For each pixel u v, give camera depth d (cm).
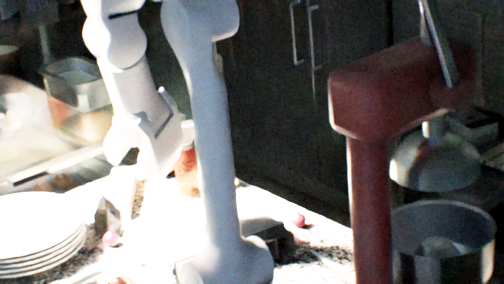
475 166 117.2
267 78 380.5
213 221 140.1
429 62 110.3
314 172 377.0
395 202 350.9
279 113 381.6
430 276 118.7
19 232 176.5
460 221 128.4
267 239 167.5
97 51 151.9
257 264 143.9
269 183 409.2
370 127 107.6
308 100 366.9
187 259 164.1
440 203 128.7
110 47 149.2
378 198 112.5
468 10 300.3
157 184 197.8
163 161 163.2
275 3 363.9
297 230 177.7
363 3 331.4
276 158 391.5
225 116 135.1
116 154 164.9
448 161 115.8
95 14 147.7
